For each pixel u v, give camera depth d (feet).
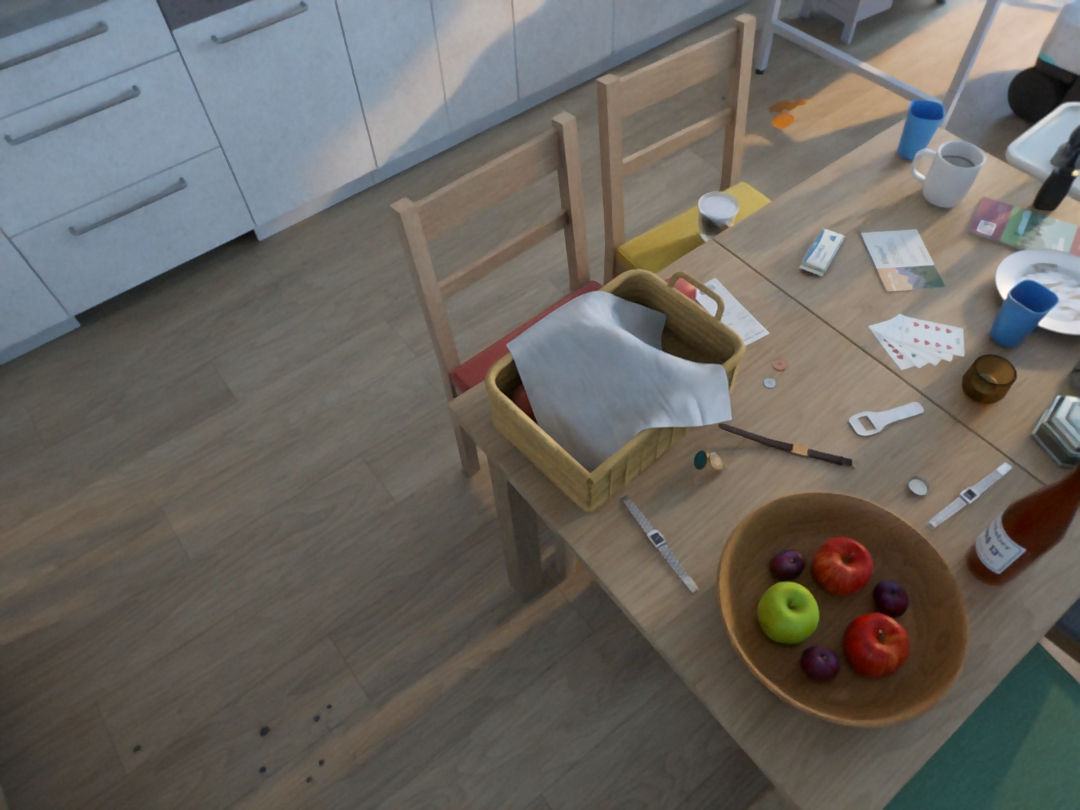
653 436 3.605
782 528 3.520
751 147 9.125
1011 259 4.466
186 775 5.355
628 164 5.691
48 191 6.591
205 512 6.548
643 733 5.409
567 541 3.606
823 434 3.894
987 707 3.986
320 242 8.436
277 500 6.591
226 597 6.100
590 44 9.398
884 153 5.154
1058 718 3.944
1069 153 4.940
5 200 6.425
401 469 6.726
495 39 8.473
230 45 6.754
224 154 7.414
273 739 5.472
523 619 5.913
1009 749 3.868
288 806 5.220
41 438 7.052
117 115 6.544
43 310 7.242
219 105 7.034
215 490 6.670
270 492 6.639
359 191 8.896
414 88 8.226
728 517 3.646
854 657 3.095
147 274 7.673
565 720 5.477
